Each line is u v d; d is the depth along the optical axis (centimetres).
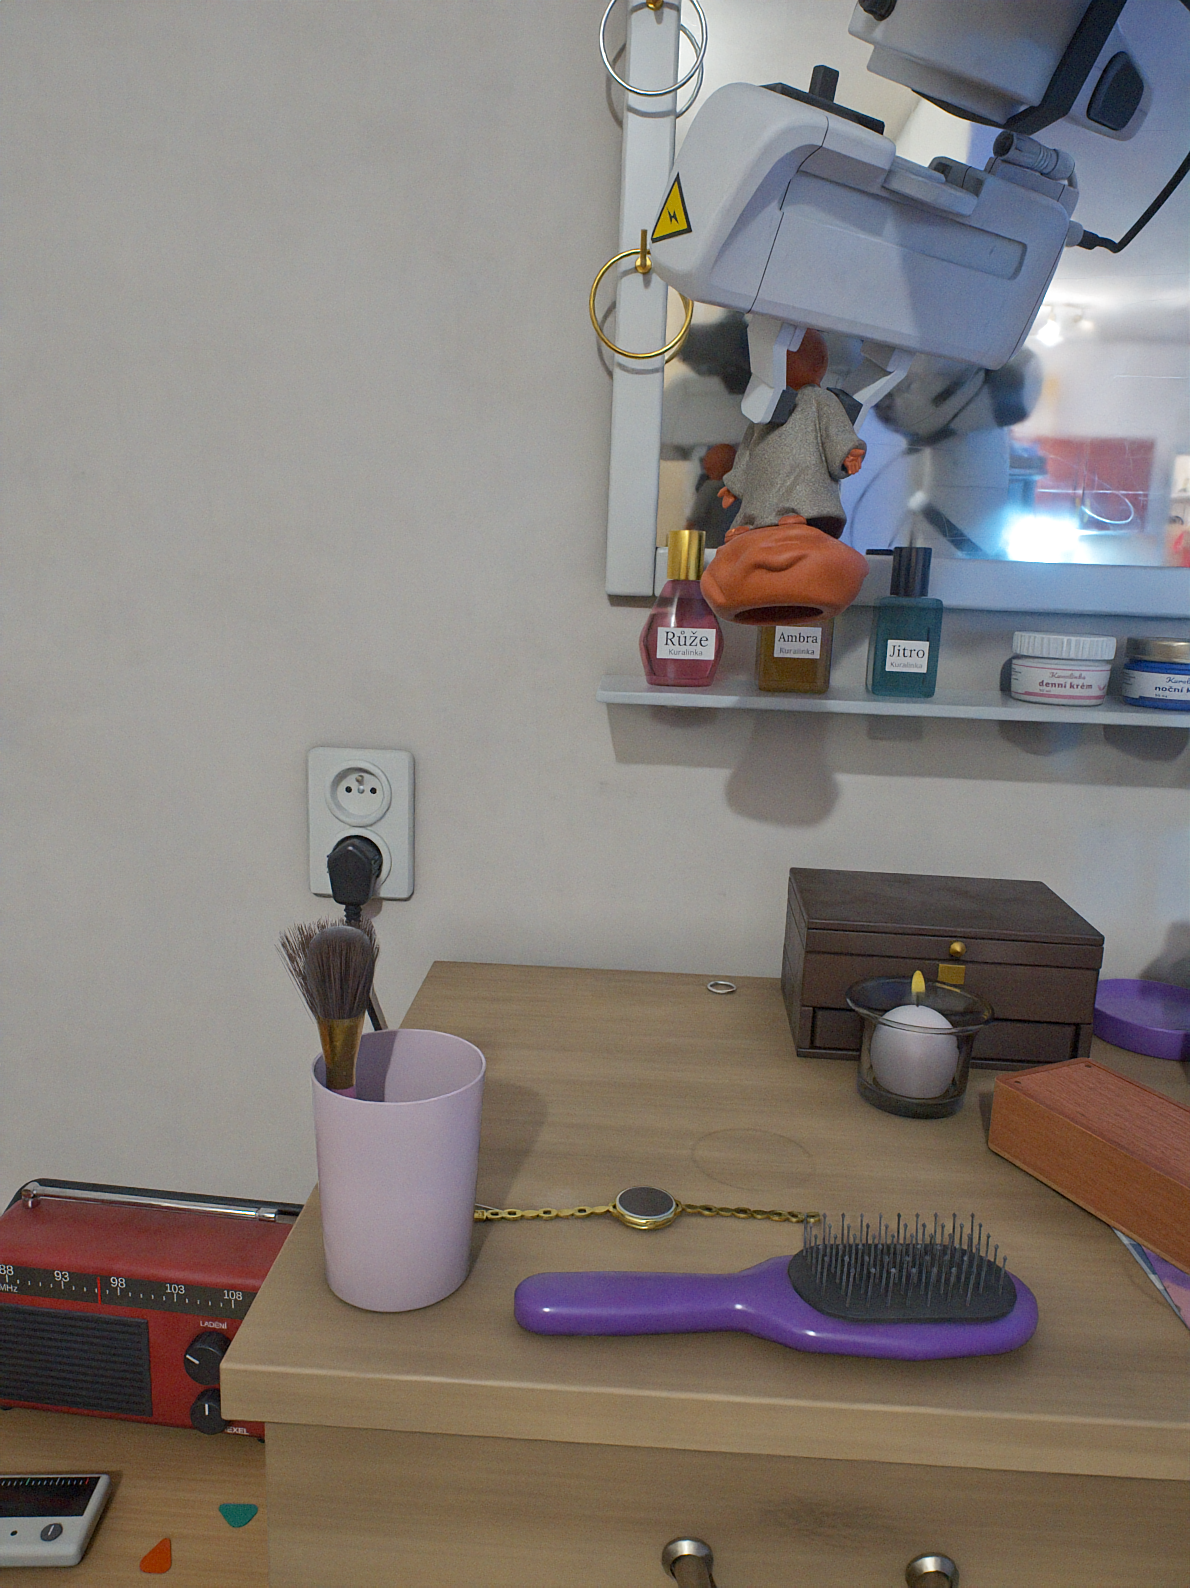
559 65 76.0
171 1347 76.3
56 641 85.2
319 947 44.2
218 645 84.7
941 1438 42.0
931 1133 62.6
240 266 79.4
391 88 76.7
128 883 88.7
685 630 75.1
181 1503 72.5
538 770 85.5
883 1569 44.5
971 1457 42.1
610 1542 44.8
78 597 84.5
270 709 85.5
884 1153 60.2
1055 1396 42.7
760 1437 42.3
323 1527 45.2
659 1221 52.3
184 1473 74.9
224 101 77.3
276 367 80.6
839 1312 43.9
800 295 46.2
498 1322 45.7
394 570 83.1
